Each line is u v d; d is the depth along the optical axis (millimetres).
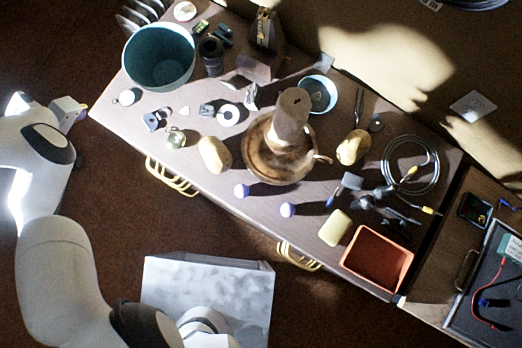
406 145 983
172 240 1712
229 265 1555
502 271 931
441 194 961
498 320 904
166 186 1759
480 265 937
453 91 800
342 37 875
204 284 1074
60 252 428
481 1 444
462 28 621
